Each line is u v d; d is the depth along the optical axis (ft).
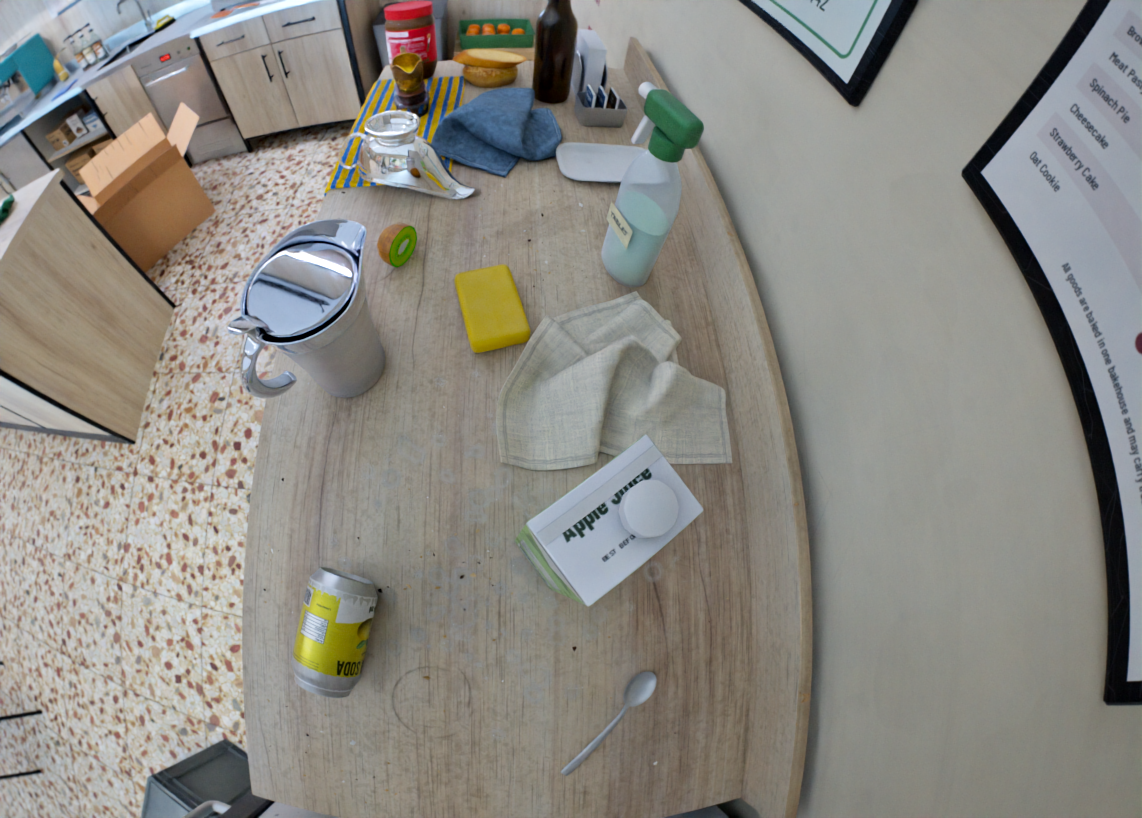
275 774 0.956
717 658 1.173
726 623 1.221
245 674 1.102
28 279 2.455
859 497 0.934
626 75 2.499
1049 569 0.305
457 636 1.212
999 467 0.475
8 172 4.652
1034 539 0.357
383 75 2.452
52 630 3.189
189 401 4.654
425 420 1.484
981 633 0.427
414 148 1.679
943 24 0.379
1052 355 0.348
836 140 0.911
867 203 0.848
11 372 2.340
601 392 1.389
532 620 1.238
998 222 0.417
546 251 1.781
